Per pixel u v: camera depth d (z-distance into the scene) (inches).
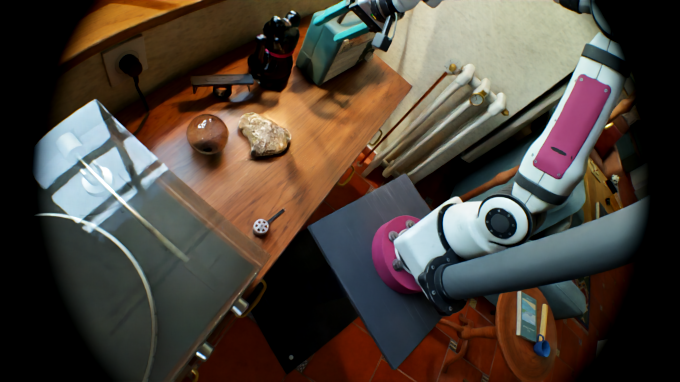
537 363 37.54
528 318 39.74
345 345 48.50
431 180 77.88
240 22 26.12
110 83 17.54
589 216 78.89
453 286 14.81
